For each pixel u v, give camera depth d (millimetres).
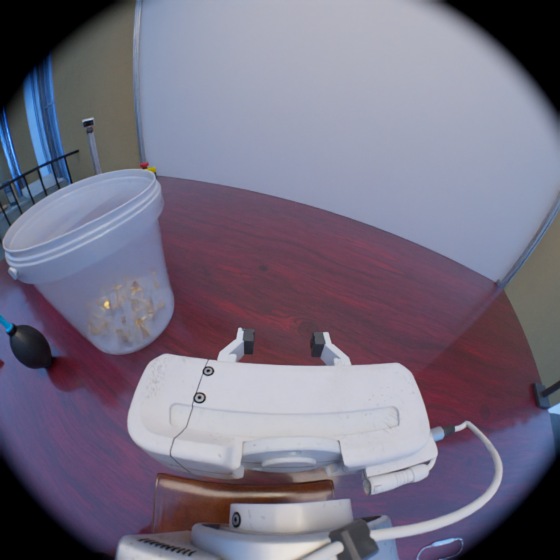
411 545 99
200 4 273
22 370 171
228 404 112
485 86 224
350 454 88
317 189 617
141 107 587
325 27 286
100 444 154
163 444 76
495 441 178
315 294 378
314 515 54
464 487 140
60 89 596
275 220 558
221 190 685
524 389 238
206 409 109
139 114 604
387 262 484
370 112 413
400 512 135
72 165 1045
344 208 623
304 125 500
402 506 140
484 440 76
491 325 368
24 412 133
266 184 668
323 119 471
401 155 453
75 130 812
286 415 112
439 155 405
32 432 122
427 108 342
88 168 1005
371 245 531
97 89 591
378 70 328
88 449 144
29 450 103
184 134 630
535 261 445
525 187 312
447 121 338
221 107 529
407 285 430
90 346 240
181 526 110
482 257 503
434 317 368
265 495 149
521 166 289
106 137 795
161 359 131
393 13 200
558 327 487
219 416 106
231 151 627
